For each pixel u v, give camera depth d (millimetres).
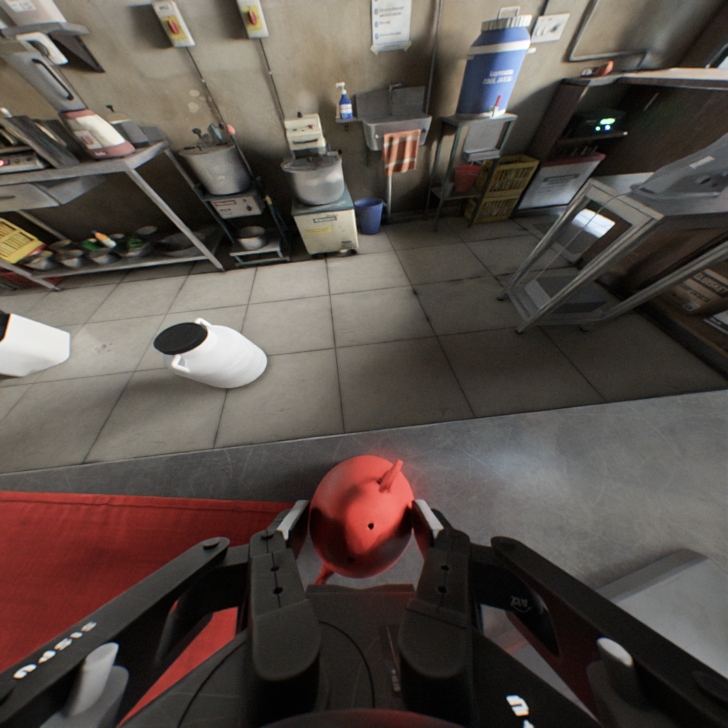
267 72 1253
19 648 144
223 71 1233
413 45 1221
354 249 1853
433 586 56
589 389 1024
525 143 1704
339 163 1312
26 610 154
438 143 1614
